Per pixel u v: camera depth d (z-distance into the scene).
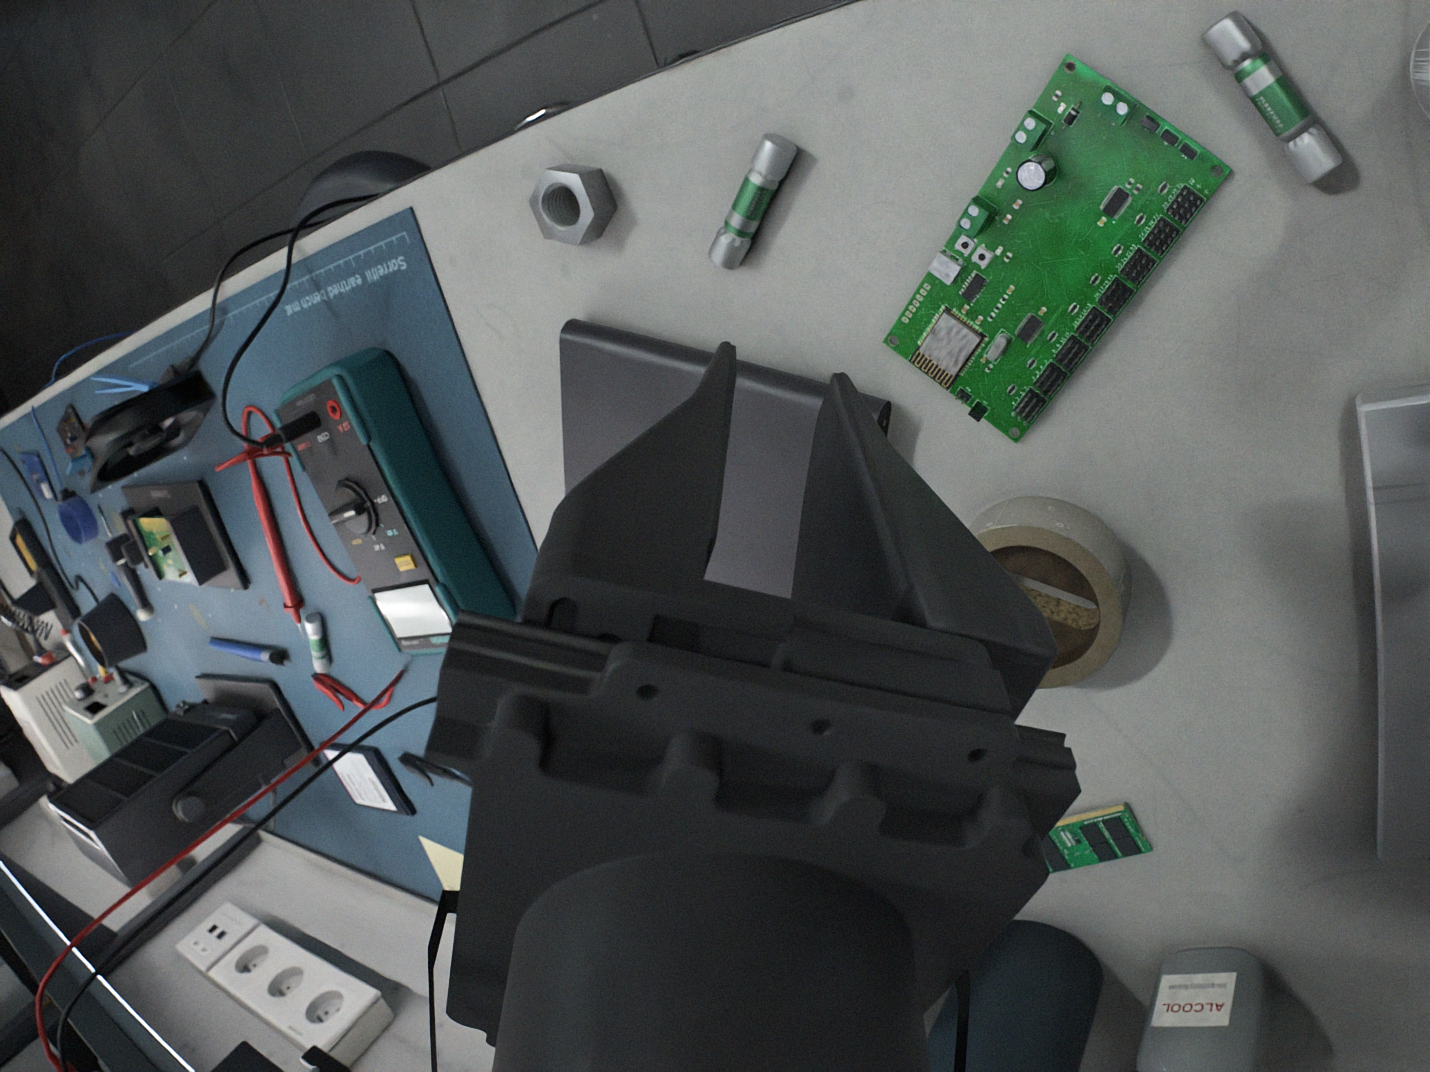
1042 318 0.287
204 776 0.702
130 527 0.705
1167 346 0.272
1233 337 0.259
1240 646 0.305
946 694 0.106
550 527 0.114
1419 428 0.227
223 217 1.963
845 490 0.156
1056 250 0.274
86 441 0.544
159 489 0.701
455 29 1.386
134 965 0.888
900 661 0.109
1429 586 0.245
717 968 0.093
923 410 0.331
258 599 0.706
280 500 0.608
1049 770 0.109
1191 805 0.347
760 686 0.097
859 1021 0.092
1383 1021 0.339
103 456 0.533
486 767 0.098
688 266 0.353
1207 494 0.287
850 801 0.100
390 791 0.727
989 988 0.395
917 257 0.303
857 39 0.275
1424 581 0.245
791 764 0.105
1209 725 0.326
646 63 1.253
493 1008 0.133
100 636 0.900
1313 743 0.304
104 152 2.131
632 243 0.360
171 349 0.600
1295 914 0.341
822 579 0.159
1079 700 0.353
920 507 0.140
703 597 0.107
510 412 0.445
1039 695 0.362
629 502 0.119
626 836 0.104
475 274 0.413
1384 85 0.200
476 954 0.122
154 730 0.815
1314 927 0.339
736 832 0.104
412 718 0.653
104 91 2.005
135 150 2.043
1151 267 0.258
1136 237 0.258
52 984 0.462
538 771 0.098
